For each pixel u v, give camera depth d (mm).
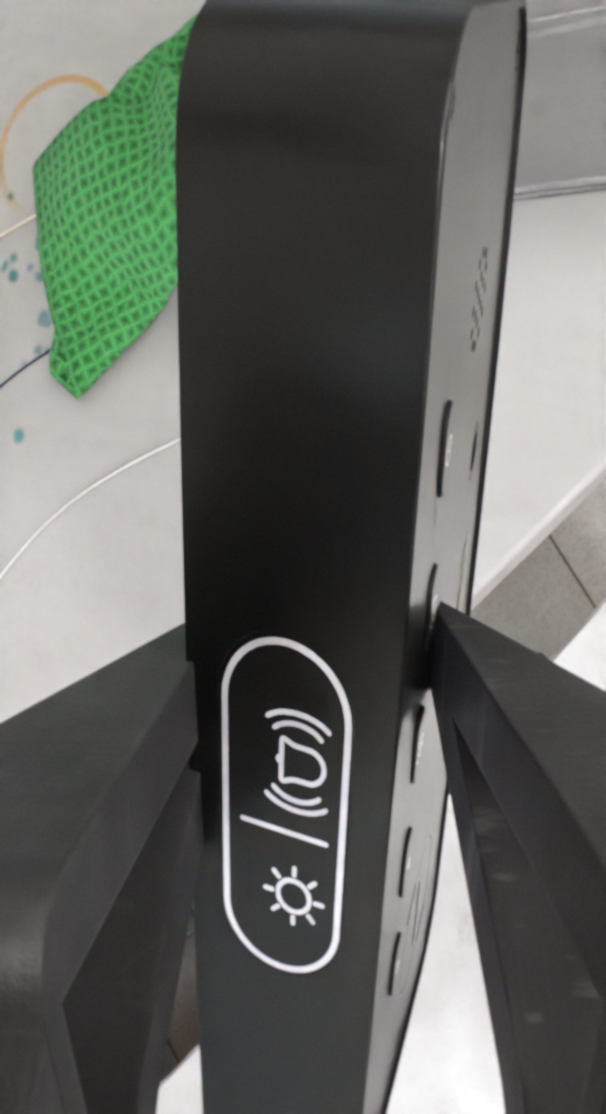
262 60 90
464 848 125
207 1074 150
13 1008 71
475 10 92
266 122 91
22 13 538
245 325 99
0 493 491
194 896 135
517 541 446
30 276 508
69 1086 77
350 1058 137
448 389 117
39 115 524
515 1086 101
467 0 102
